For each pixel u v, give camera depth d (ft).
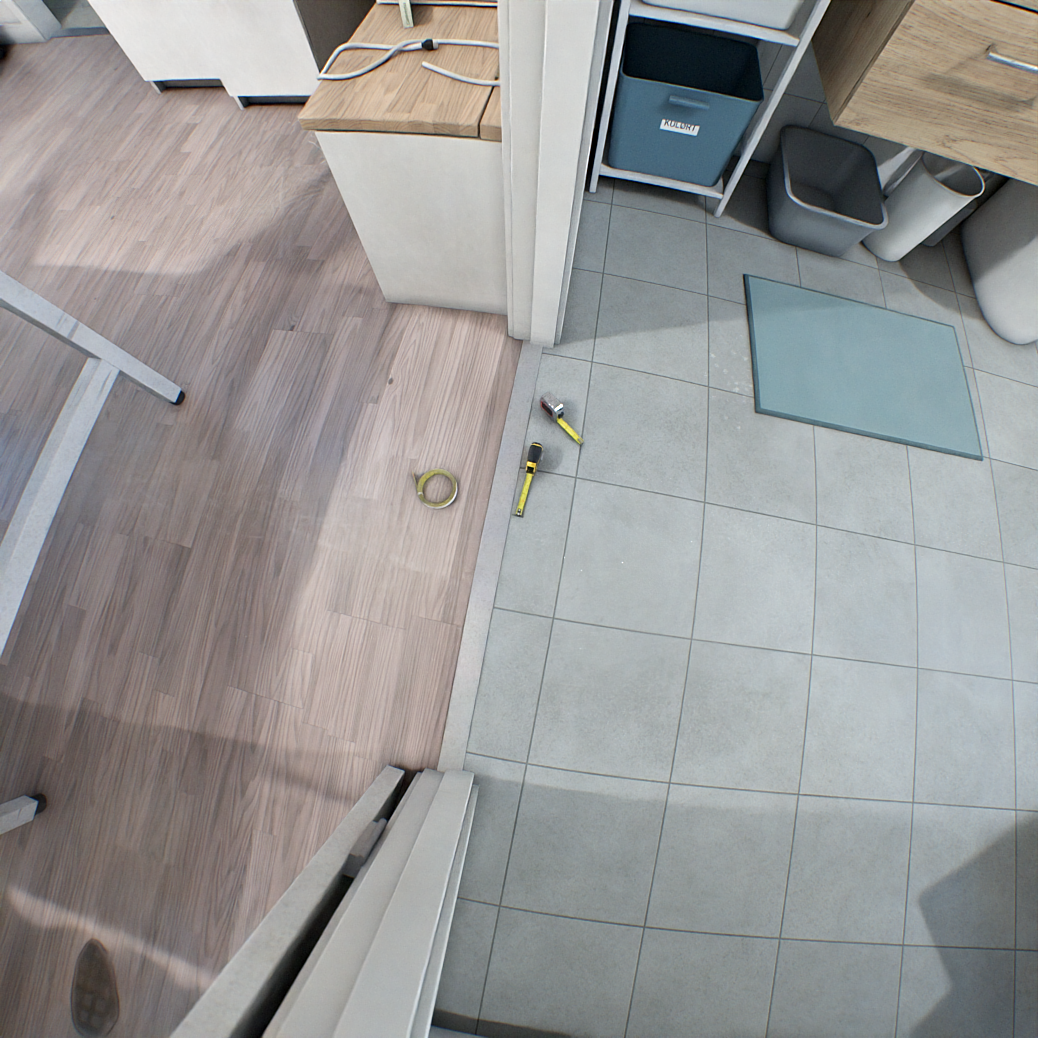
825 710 2.392
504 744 2.367
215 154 3.708
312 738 2.358
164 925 2.036
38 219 3.534
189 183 3.596
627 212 3.415
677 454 2.825
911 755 2.303
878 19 1.897
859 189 3.219
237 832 2.197
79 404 2.142
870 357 3.041
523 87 1.332
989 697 2.384
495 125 1.669
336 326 3.090
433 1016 1.945
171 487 2.760
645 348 3.036
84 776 2.246
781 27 2.058
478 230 2.312
